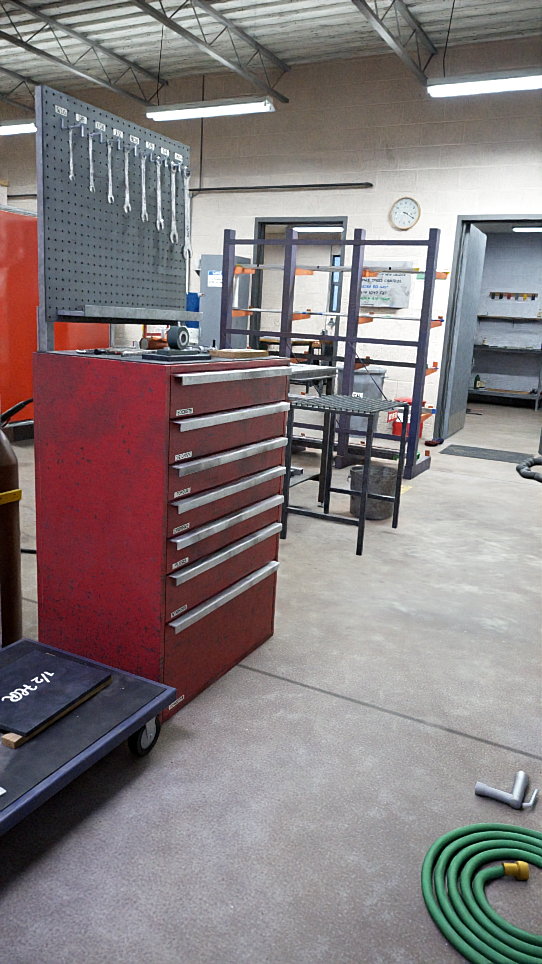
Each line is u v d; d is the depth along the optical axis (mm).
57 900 1363
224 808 1644
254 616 2389
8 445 2087
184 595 1963
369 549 3590
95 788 1686
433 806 1692
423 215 6817
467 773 1825
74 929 1301
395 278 7038
